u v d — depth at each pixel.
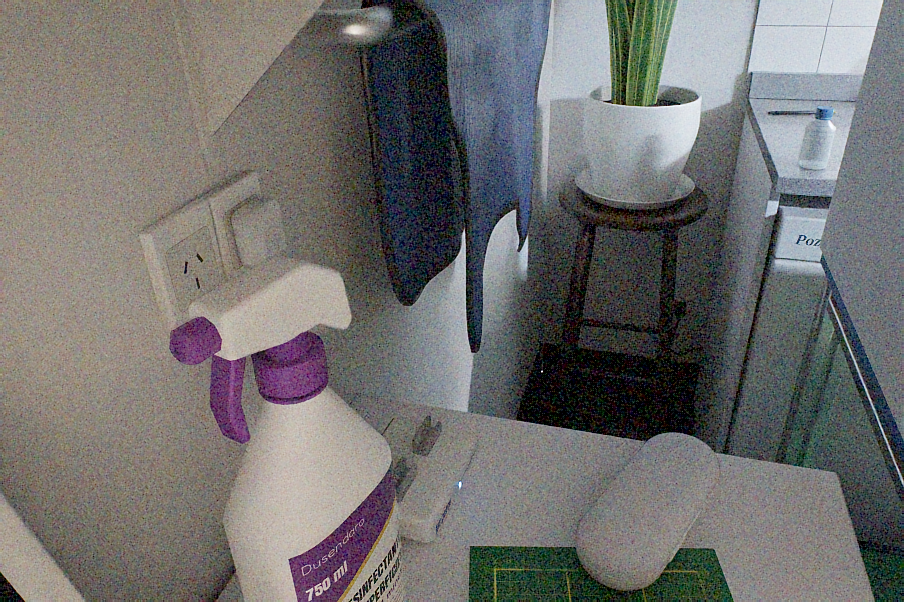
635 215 1.442
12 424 0.310
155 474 0.410
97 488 0.365
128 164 0.360
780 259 1.207
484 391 1.355
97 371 0.356
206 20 0.383
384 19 0.457
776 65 1.566
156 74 0.373
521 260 1.607
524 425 0.607
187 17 0.385
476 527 0.505
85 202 0.336
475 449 0.557
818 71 1.547
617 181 1.458
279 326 0.292
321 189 0.578
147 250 0.375
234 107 0.405
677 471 0.493
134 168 0.365
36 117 0.304
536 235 1.792
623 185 1.456
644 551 0.432
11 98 0.291
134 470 0.392
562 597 0.448
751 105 1.539
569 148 1.805
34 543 0.266
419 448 0.539
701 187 1.755
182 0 0.381
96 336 0.352
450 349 1.058
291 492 0.317
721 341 1.567
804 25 1.512
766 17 1.526
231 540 0.331
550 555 0.478
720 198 1.755
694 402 1.995
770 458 1.405
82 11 0.321
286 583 0.327
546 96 1.692
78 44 0.321
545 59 1.614
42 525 0.332
